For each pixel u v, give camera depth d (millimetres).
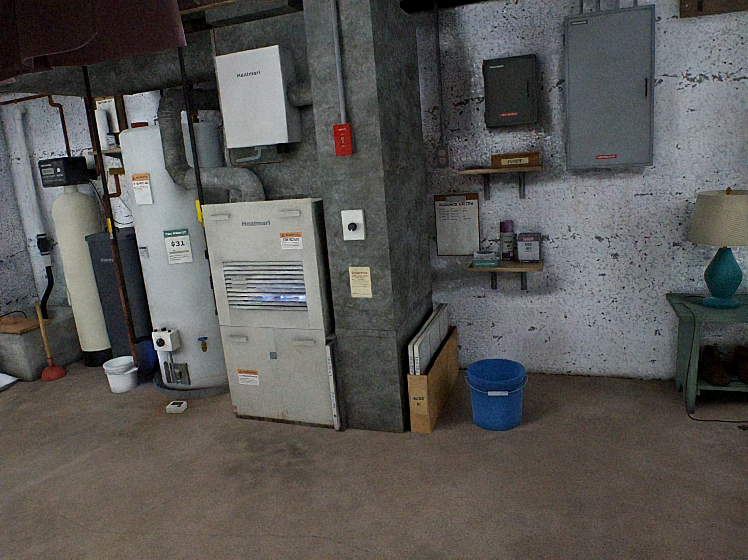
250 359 2425
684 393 2305
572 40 2248
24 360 3192
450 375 2660
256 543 1690
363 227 2095
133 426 2553
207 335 2802
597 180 2452
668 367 2542
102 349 3400
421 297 2579
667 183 2354
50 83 2374
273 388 2421
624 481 1835
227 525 1787
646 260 2456
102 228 3507
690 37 2189
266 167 2408
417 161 2507
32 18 594
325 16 1967
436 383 2374
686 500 1704
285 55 2167
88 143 3415
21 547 1733
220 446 2309
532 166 2364
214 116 3051
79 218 3215
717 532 1548
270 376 2410
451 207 2690
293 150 2342
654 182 2371
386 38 2075
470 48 2497
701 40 2178
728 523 1579
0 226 3649
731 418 2162
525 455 2052
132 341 2750
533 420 2308
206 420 2560
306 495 1921
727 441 2005
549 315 2679
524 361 2781
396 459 2104
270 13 2171
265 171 2414
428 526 1706
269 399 2445
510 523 1685
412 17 2429
